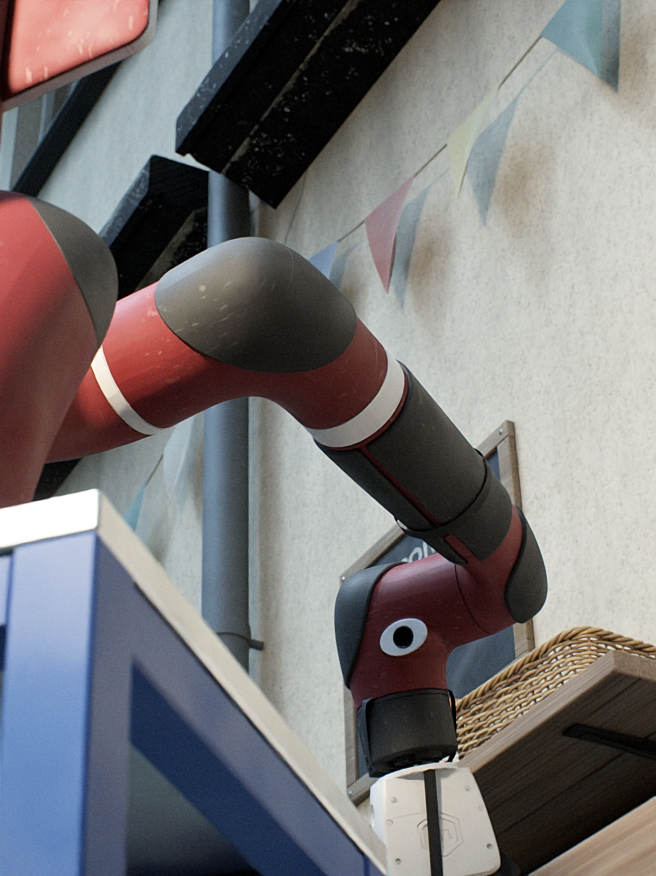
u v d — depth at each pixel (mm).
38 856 550
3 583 613
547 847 2191
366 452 1478
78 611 595
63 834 552
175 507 3720
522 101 2865
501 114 2917
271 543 3259
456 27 3151
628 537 2305
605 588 2320
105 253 993
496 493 1570
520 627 2444
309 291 1382
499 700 2055
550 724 1926
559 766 2009
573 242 2616
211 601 3151
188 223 3760
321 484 3142
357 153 3384
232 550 3204
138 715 655
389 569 1705
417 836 1617
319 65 3410
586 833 2160
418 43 3274
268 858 761
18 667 591
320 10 3318
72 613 596
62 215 988
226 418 3359
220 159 3620
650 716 1918
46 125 5886
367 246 3235
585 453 2444
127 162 4667
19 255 922
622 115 2586
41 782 564
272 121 3527
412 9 3271
